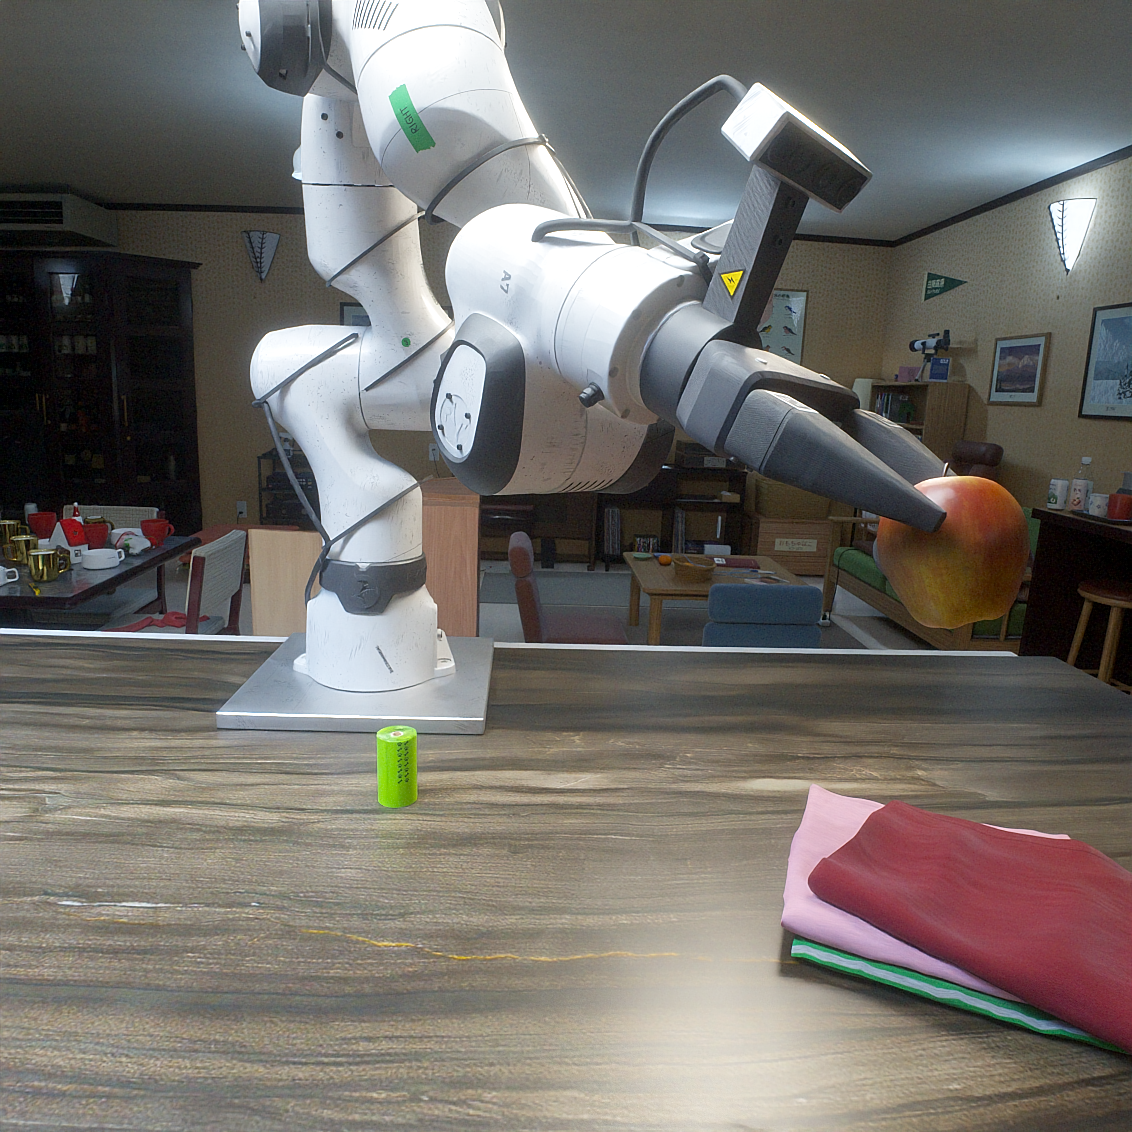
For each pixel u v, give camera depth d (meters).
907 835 0.575
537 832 0.614
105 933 0.470
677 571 3.591
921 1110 0.371
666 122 0.390
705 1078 0.389
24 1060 0.372
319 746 0.744
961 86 2.726
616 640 3.620
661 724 0.830
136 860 0.547
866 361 5.587
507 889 0.540
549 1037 0.412
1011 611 3.195
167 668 0.924
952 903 0.489
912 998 0.447
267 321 5.320
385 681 0.841
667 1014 0.432
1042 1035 0.418
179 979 0.437
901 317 5.306
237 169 4.250
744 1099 0.377
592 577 5.217
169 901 0.505
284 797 0.647
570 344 0.416
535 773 0.711
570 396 0.477
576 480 0.519
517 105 0.522
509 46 2.621
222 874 0.538
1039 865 0.544
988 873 0.530
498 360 0.447
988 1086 0.385
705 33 2.458
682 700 0.900
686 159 3.822
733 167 3.912
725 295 0.382
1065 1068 0.395
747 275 0.372
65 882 0.516
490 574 5.179
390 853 0.576
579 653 1.050
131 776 0.666
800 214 0.375
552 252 0.432
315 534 1.726
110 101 3.189
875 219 4.816
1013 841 0.594
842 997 0.448
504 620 4.167
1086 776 0.737
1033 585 3.002
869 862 0.531
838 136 3.356
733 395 0.330
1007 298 4.081
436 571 1.716
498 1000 0.437
